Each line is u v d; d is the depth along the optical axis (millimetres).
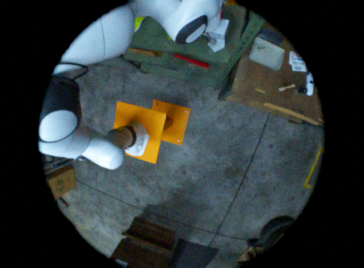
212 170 1615
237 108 1434
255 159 1507
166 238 1769
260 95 608
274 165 1483
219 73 944
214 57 644
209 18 314
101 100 1674
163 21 315
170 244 1688
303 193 1479
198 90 1464
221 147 1544
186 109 1512
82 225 2306
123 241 1531
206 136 1547
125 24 187
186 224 1837
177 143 1607
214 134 1528
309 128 1332
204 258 1936
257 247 1683
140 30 671
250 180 1564
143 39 679
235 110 1442
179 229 1877
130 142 648
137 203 1899
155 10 304
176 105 1521
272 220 1584
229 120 1472
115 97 1634
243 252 1793
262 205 1601
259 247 1679
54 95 147
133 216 1969
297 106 585
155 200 1834
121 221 2041
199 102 1487
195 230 1836
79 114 199
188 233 1867
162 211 1855
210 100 1464
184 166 1664
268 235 1478
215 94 1443
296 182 1472
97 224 2182
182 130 1566
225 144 1530
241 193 1614
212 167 1608
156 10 303
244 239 1747
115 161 437
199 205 1739
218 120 1491
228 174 1593
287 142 1409
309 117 582
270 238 1395
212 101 1463
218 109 1469
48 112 144
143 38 677
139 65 1378
